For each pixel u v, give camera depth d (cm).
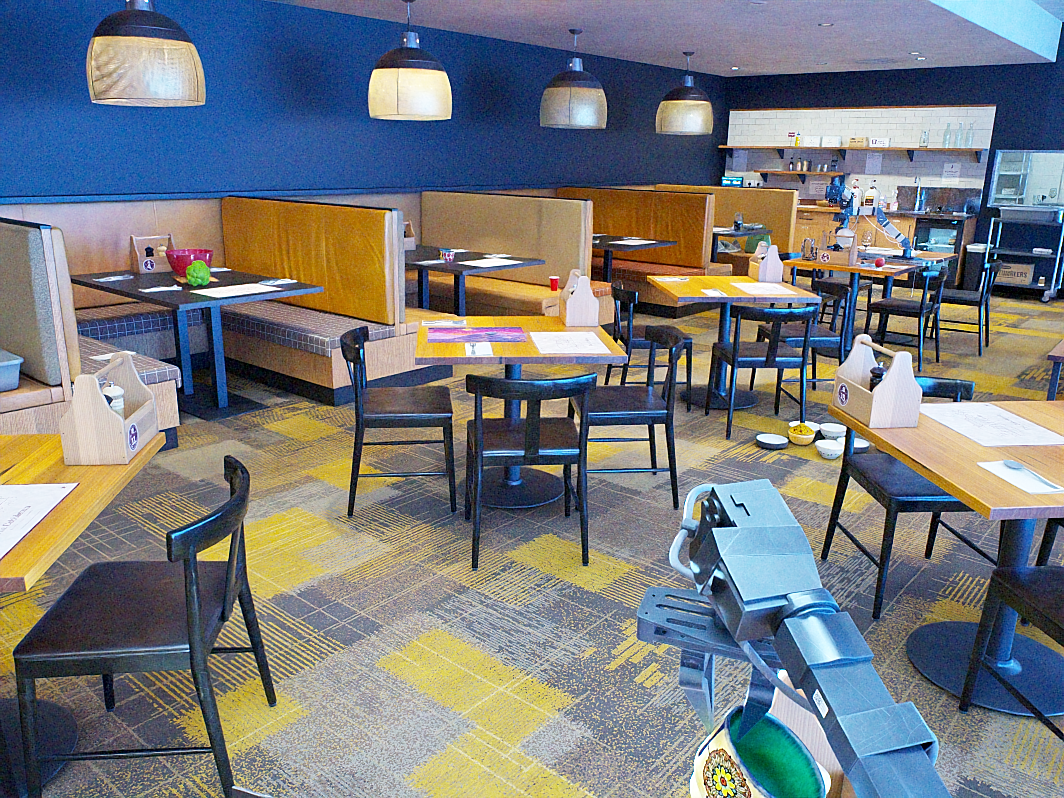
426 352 339.2
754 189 996.0
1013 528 247.8
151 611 198.9
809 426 490.5
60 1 536.7
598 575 316.9
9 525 178.5
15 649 184.2
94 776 211.4
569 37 815.7
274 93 662.4
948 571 325.1
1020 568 228.5
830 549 341.6
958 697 249.0
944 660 262.7
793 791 70.1
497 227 727.8
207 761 217.3
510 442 319.4
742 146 1165.8
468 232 751.3
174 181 614.9
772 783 71.9
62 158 554.9
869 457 310.7
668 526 359.9
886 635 280.7
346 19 699.5
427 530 351.8
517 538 346.0
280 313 573.8
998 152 993.3
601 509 375.8
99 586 209.8
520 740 227.3
